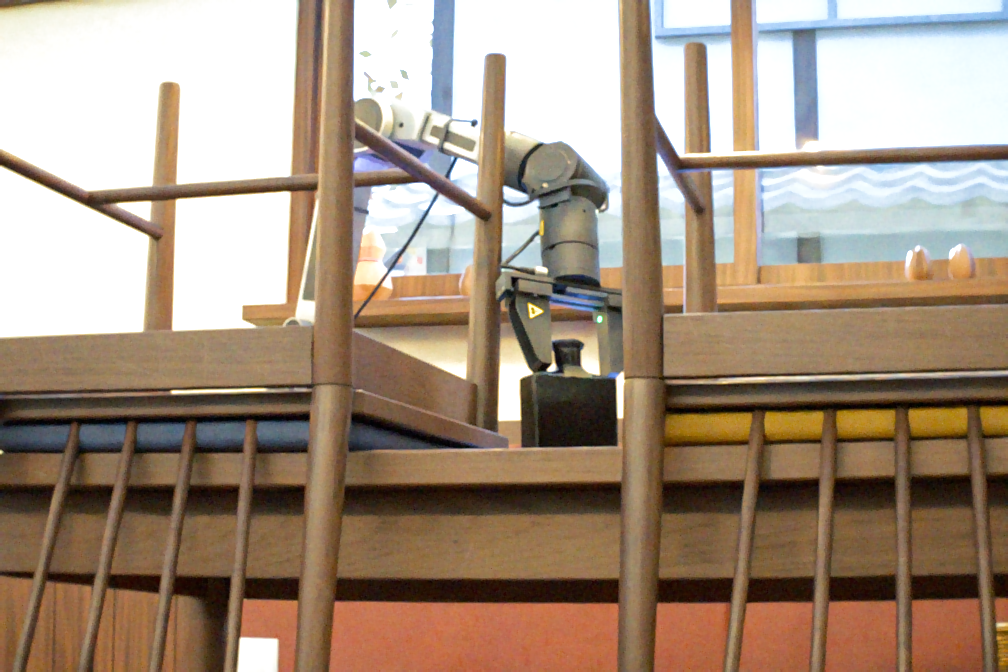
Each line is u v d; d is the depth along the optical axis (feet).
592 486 5.355
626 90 5.206
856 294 8.974
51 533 5.536
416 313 9.510
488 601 7.506
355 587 7.652
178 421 5.599
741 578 4.970
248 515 5.392
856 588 7.154
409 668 9.314
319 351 5.327
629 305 5.144
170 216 6.933
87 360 5.563
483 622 9.260
